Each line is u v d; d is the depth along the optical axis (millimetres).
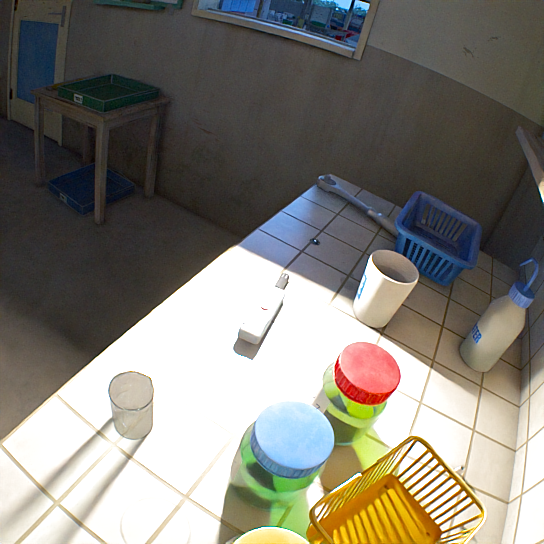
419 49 1387
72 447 393
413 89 1485
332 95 1661
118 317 1639
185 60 1892
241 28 1677
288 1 13186
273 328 616
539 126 1292
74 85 1856
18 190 2138
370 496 431
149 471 401
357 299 670
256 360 562
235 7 1930
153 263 1947
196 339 564
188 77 1936
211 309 616
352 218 940
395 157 1668
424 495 445
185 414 470
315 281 727
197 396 494
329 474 450
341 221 916
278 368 560
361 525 400
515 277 944
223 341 574
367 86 1569
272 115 1840
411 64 1435
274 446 345
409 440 417
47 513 325
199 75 1902
